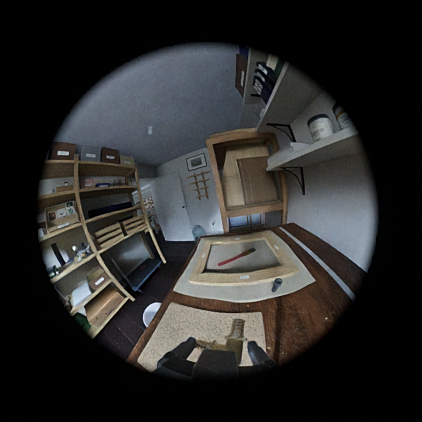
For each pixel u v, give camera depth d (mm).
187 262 383
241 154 659
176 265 1440
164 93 340
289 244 307
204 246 471
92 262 498
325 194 198
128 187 1006
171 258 1671
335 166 107
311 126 87
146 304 626
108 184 711
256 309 125
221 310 149
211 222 2220
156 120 673
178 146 1499
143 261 1409
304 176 319
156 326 96
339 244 115
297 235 335
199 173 1883
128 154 1085
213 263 349
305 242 263
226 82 298
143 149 1170
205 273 282
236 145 644
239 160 663
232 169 715
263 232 488
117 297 461
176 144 1406
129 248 1203
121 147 822
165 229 2512
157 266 1273
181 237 2398
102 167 619
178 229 2347
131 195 1401
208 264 349
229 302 169
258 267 263
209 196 2098
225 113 782
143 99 313
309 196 313
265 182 638
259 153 618
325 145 66
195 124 965
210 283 237
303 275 144
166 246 2231
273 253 300
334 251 121
